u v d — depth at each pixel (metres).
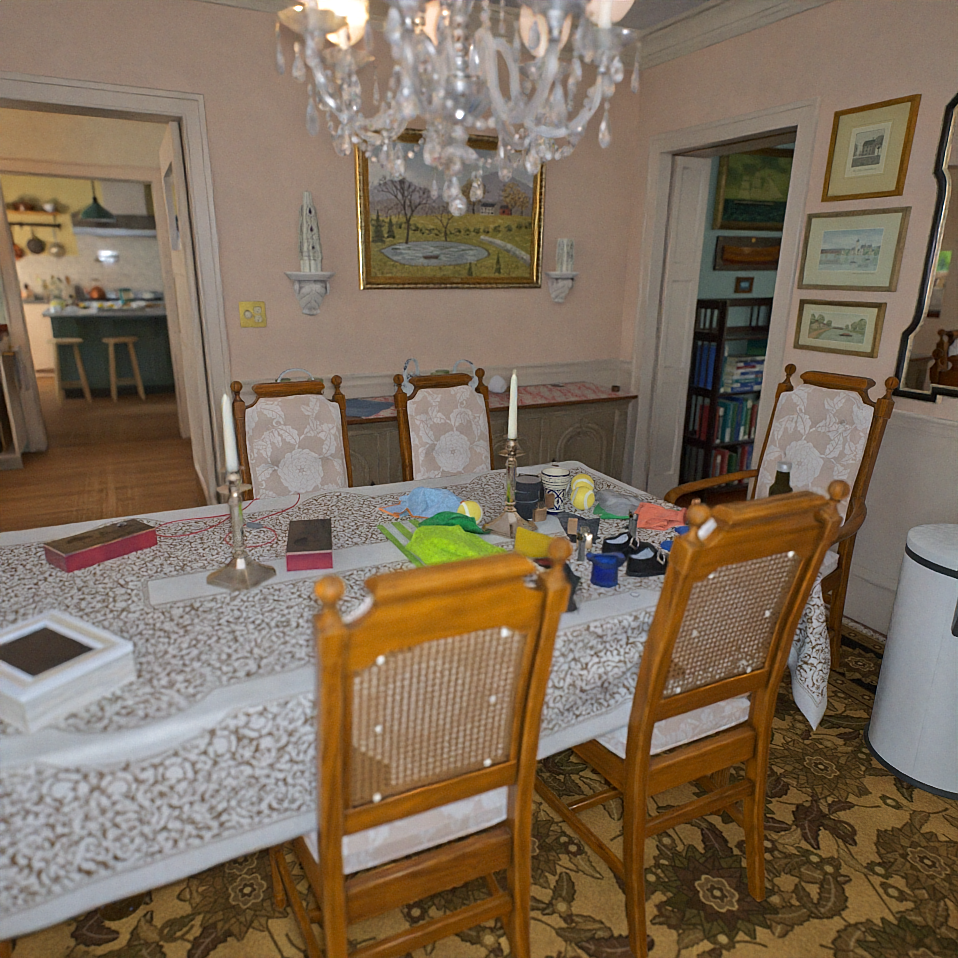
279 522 1.881
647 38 3.612
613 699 1.436
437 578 0.956
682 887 1.693
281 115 3.080
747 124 3.193
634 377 4.092
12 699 1.034
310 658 1.238
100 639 1.167
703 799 1.564
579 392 3.750
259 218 3.149
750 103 3.182
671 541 1.757
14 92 2.666
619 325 4.149
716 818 1.902
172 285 5.569
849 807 1.949
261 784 1.127
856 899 1.671
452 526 1.708
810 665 1.640
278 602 1.440
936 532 2.011
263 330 3.282
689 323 4.086
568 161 3.728
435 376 2.631
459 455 2.647
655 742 1.498
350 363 3.504
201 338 3.258
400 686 1.051
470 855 1.263
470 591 1.003
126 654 1.152
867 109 2.692
